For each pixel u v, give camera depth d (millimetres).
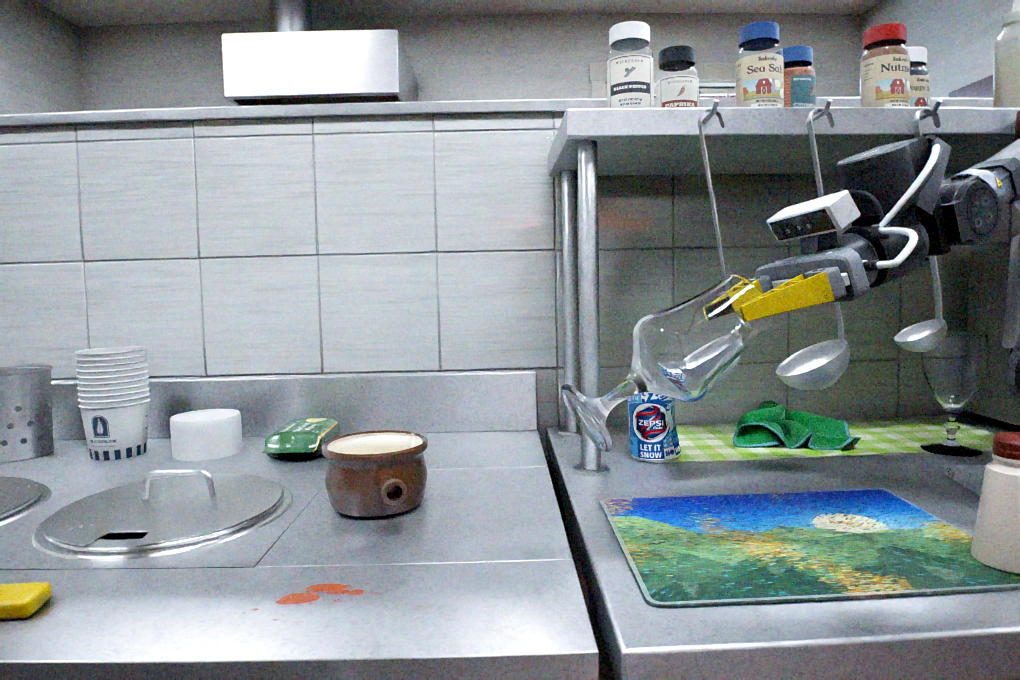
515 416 1099
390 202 1101
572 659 436
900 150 550
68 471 896
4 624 477
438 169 1099
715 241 1118
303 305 1111
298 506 741
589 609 1079
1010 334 788
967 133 802
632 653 437
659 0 4232
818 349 826
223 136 1089
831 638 442
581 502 736
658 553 584
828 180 1114
